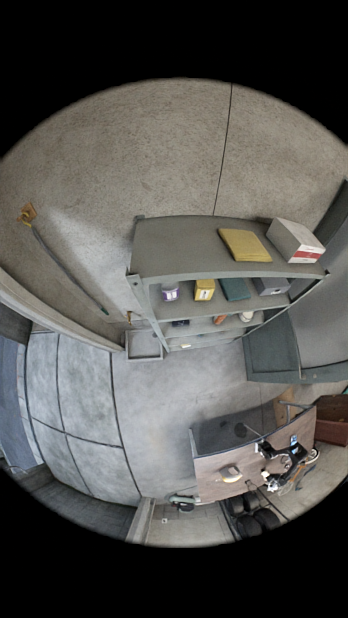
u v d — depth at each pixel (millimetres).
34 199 183
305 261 387
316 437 643
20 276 338
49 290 575
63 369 1516
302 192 282
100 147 145
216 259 364
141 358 1630
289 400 1367
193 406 1433
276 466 500
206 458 656
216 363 1656
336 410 638
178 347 1610
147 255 367
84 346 1690
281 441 645
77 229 414
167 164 266
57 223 342
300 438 606
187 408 1423
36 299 420
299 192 290
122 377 1557
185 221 447
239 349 1726
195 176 316
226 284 683
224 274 361
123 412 1363
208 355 1698
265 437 697
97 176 244
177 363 1654
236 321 983
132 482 822
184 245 386
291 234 316
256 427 1256
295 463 222
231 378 1572
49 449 769
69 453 879
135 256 366
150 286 691
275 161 197
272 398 1419
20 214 187
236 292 663
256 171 266
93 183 263
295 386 1452
